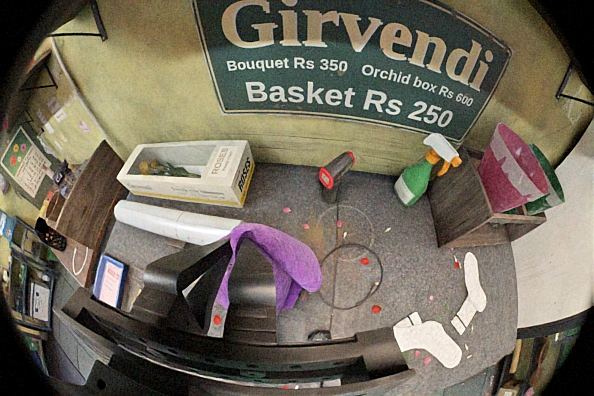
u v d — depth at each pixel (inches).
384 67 10.26
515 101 7.68
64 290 31.73
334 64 10.89
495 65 6.21
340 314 13.43
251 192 19.79
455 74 8.69
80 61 7.41
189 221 14.78
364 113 14.11
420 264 15.19
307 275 8.07
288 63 11.25
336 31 8.72
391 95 12.08
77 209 14.22
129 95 13.60
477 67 7.28
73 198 13.46
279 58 10.95
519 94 6.86
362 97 12.84
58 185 23.91
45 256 31.26
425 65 9.11
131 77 11.69
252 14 8.03
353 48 9.57
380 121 14.46
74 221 13.61
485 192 10.24
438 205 16.77
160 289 2.42
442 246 15.22
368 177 20.65
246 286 2.60
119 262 13.98
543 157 8.25
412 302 13.37
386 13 6.83
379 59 9.83
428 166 14.07
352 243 16.71
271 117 16.45
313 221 17.96
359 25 8.04
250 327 2.15
